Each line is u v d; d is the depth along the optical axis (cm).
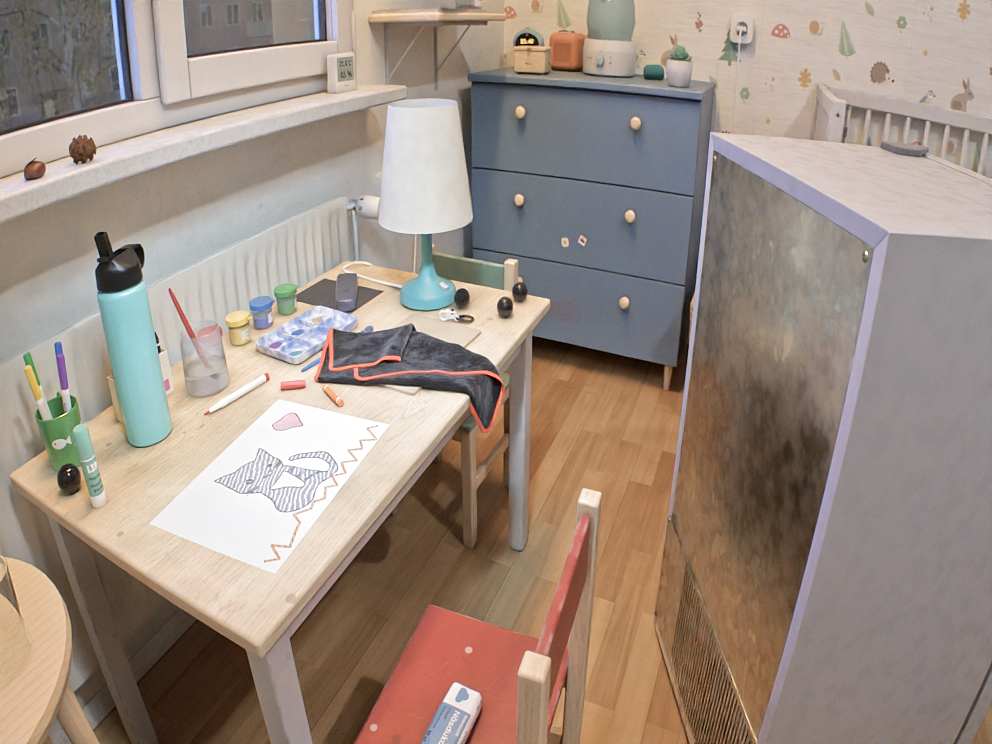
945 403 61.0
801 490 70.9
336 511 76.7
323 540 72.3
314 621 132.1
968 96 179.8
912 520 66.4
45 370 85.2
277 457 85.5
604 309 213.6
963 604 73.3
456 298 127.7
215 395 98.9
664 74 202.9
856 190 67.2
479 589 141.9
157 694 112.7
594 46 200.6
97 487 73.6
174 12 101.0
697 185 195.9
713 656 99.6
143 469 81.7
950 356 58.9
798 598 71.1
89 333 92.1
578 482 175.3
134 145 92.8
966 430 62.6
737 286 88.6
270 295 133.7
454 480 175.1
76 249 93.1
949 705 81.6
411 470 85.9
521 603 138.7
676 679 116.0
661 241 198.0
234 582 65.9
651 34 217.6
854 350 59.9
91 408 94.3
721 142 92.3
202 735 106.7
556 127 199.6
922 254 54.5
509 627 133.0
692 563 108.5
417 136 113.9
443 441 103.9
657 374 228.0
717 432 97.2
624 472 179.3
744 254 85.9
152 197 106.5
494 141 209.6
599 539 156.3
